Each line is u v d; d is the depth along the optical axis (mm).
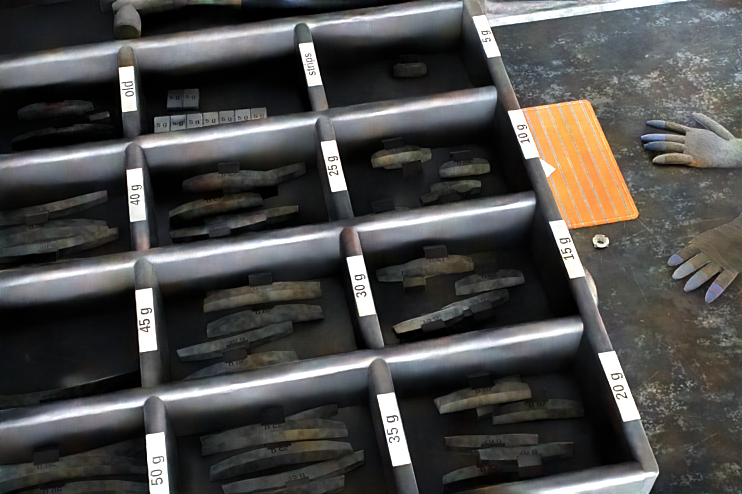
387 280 693
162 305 673
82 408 588
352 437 628
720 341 1625
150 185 724
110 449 614
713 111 1916
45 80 771
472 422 633
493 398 619
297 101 794
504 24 2052
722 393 1571
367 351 609
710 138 1853
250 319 666
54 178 714
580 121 1897
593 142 1867
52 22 847
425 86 803
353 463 610
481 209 673
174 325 675
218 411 614
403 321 676
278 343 667
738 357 1608
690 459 1507
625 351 1614
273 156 738
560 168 1831
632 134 1882
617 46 2018
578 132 1881
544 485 556
